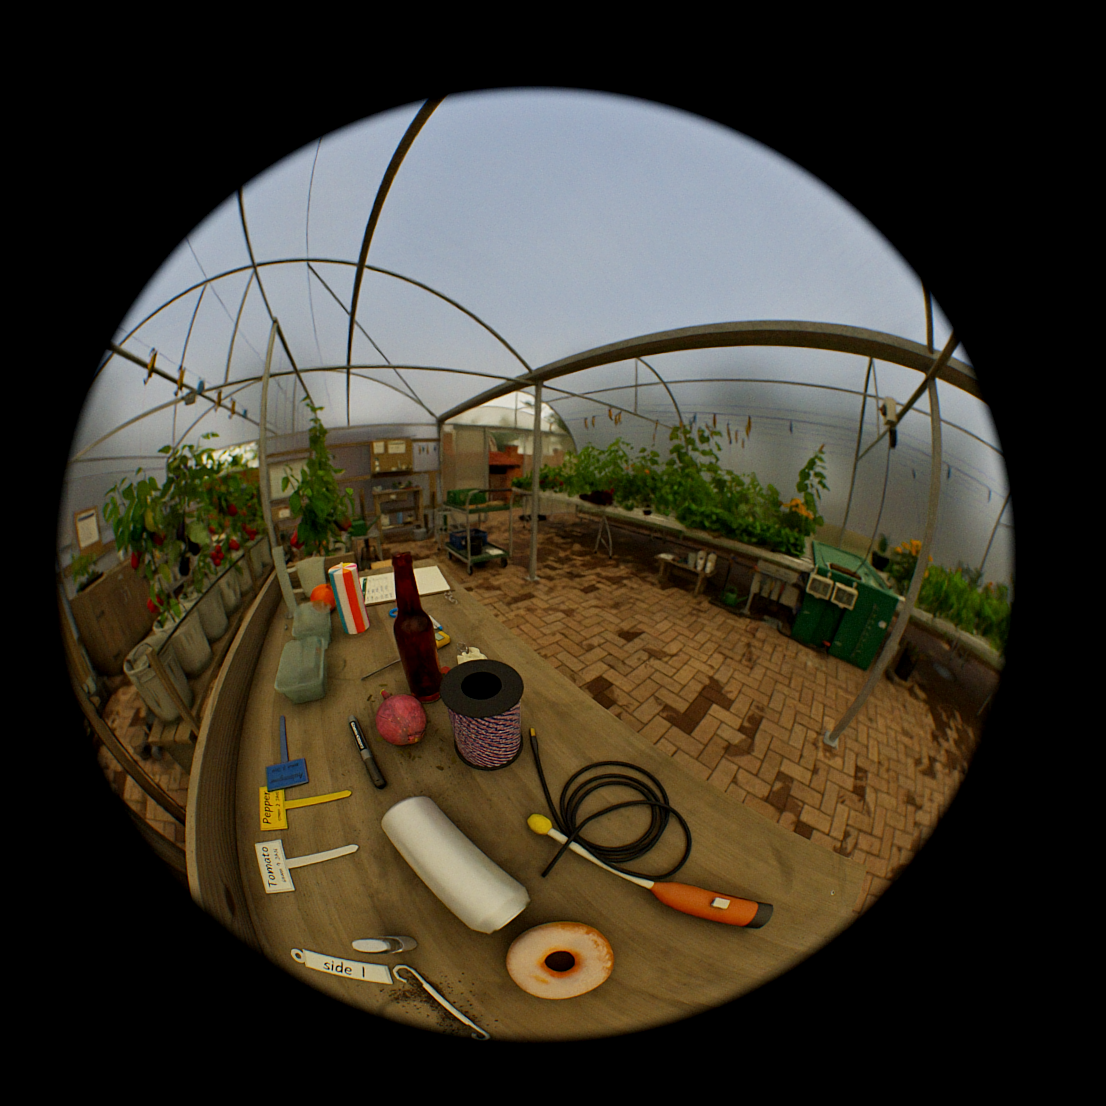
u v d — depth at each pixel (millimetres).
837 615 1453
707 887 114
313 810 176
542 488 5350
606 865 160
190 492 718
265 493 758
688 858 157
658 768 285
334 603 605
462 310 1660
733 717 1175
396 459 4272
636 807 235
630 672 1637
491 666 325
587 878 157
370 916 81
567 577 3093
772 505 2615
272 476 3065
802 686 1259
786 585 1913
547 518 6376
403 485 4362
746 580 3120
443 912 110
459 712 252
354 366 1395
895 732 519
